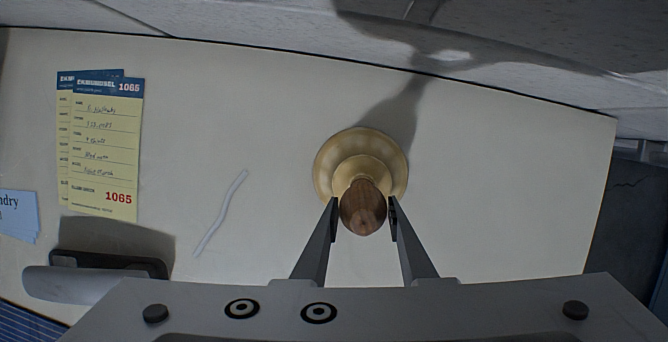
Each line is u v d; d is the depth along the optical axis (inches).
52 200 13.39
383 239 13.18
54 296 11.39
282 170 13.00
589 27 4.92
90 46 12.68
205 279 13.52
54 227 13.52
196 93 12.79
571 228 12.98
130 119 12.88
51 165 13.23
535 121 12.60
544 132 12.63
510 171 12.81
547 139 12.65
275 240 13.28
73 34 12.65
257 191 13.10
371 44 9.67
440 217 13.04
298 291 3.54
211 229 13.21
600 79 7.84
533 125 12.61
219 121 12.88
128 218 13.29
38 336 13.94
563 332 2.06
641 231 47.78
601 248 48.19
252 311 3.20
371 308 3.24
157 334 2.83
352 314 3.17
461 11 5.72
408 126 12.74
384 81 12.60
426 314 3.11
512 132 12.66
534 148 12.70
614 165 46.87
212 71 12.70
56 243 13.59
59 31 12.64
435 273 4.57
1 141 13.20
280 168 13.00
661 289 44.48
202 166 13.06
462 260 13.19
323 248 5.54
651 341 2.36
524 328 2.79
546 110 12.54
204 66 12.68
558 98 11.92
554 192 12.85
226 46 12.59
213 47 12.60
